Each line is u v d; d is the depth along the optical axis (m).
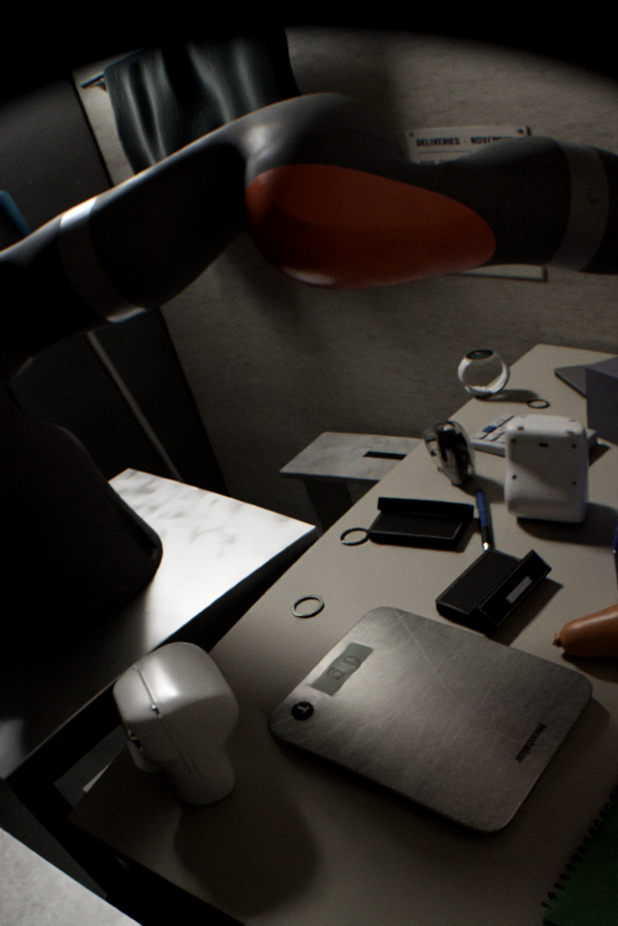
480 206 0.363
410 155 0.782
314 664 0.630
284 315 1.228
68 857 1.548
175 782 0.539
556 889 0.464
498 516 0.706
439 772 0.514
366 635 0.611
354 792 0.543
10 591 0.709
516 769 0.502
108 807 0.590
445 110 0.675
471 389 0.878
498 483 0.744
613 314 0.887
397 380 1.250
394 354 1.197
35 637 0.750
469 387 0.875
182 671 0.500
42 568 0.698
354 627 0.620
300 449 1.559
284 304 1.202
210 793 0.548
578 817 0.490
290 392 1.416
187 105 0.747
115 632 0.740
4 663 0.765
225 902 0.514
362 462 1.291
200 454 1.681
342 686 0.582
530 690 0.539
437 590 0.654
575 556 0.646
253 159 0.353
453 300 1.024
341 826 0.529
